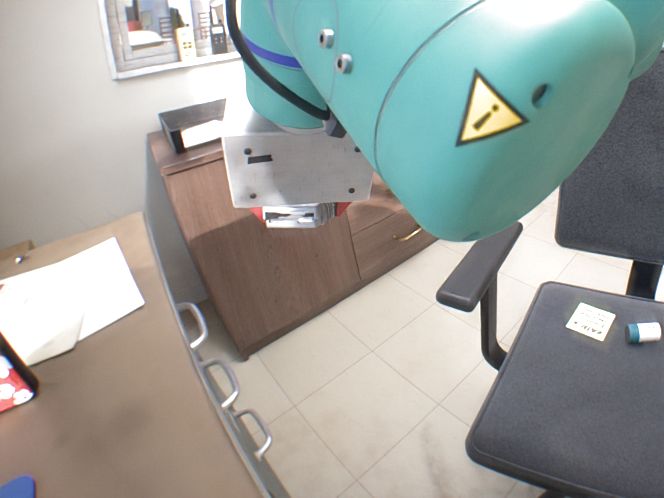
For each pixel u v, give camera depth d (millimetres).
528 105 84
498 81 81
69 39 751
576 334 618
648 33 201
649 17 191
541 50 82
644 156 643
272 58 203
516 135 88
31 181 709
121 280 335
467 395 921
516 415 468
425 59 89
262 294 986
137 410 197
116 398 201
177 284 1116
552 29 83
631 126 642
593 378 519
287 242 1043
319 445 739
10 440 144
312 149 283
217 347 998
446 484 668
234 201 282
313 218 334
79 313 272
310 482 641
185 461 171
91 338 249
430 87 87
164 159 766
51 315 259
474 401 901
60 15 718
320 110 150
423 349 1087
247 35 201
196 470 167
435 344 1109
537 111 87
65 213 793
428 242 1650
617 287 1339
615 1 183
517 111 83
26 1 638
